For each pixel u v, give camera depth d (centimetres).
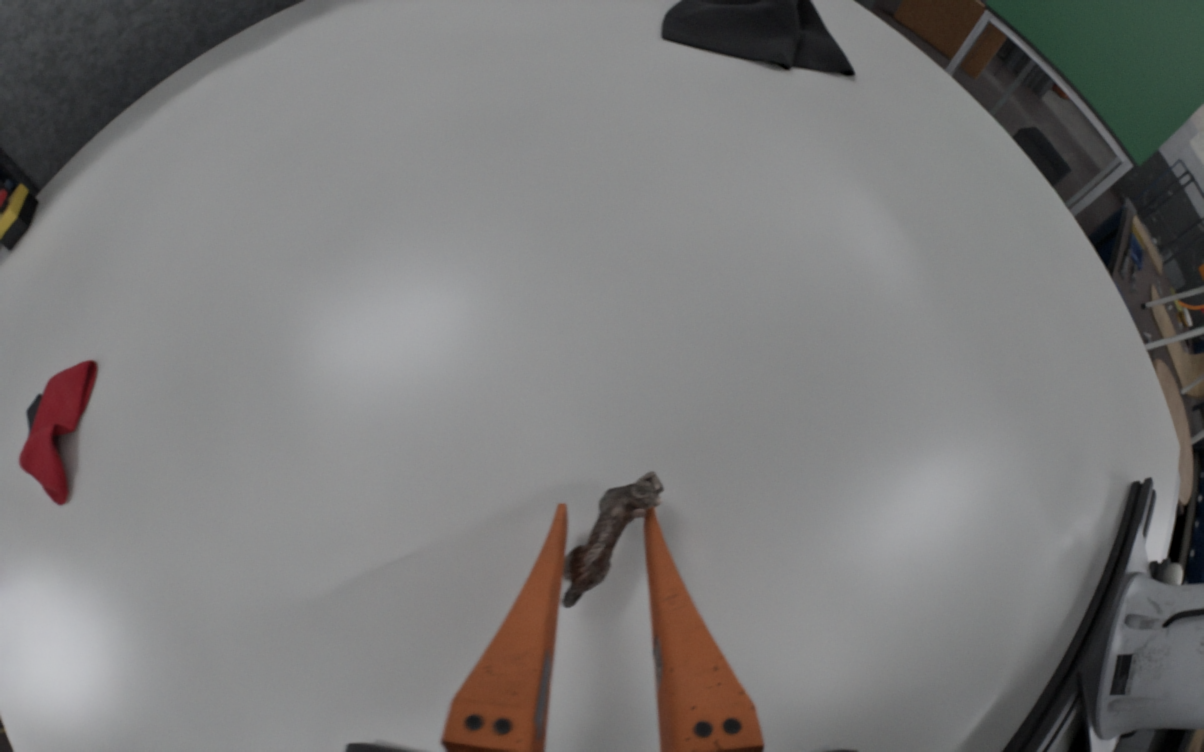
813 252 26.1
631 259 24.3
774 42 34.9
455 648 16.7
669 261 24.5
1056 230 34.9
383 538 18.0
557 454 20.2
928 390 23.6
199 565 15.8
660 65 32.3
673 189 26.6
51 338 17.8
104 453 16.4
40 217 22.0
